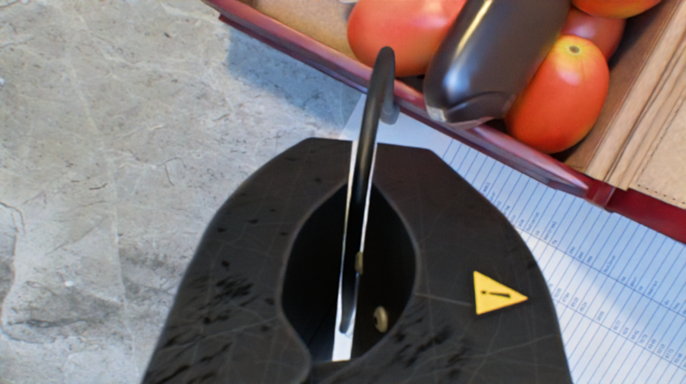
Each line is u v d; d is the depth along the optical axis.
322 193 0.122
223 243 0.104
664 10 0.286
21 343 0.420
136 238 0.404
